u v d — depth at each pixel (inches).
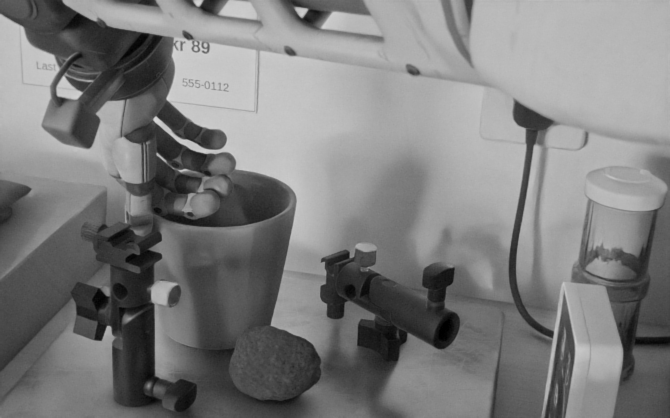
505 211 34.98
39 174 38.00
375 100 34.52
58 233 32.74
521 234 35.16
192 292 27.83
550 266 35.36
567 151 33.85
